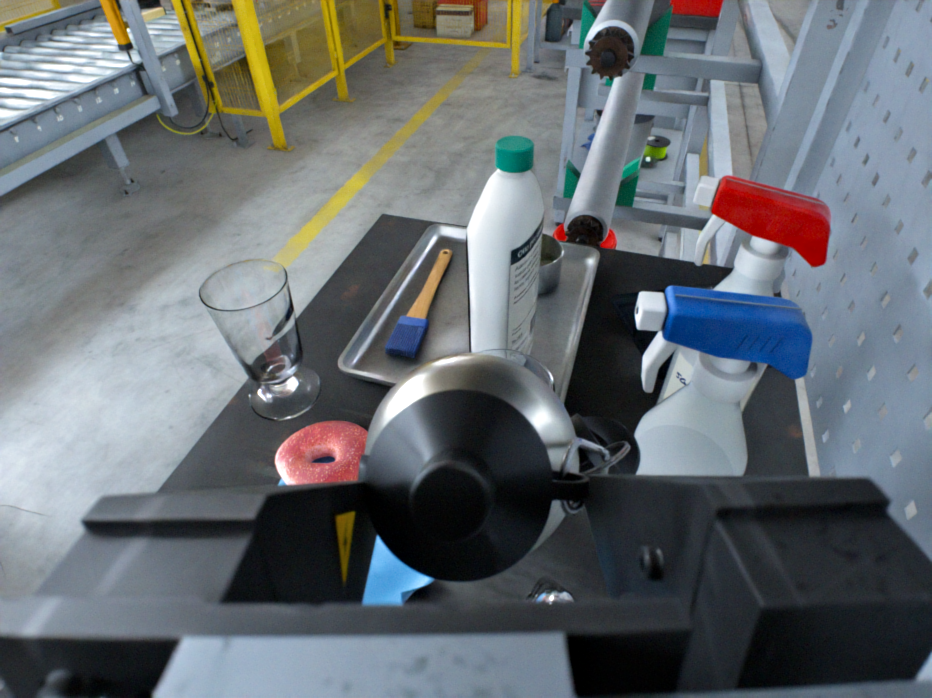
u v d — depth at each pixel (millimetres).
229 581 66
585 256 744
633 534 113
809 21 596
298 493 92
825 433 446
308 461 497
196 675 52
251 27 2637
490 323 511
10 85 2573
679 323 280
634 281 715
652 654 57
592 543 456
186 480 505
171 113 2776
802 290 557
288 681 51
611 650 57
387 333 647
